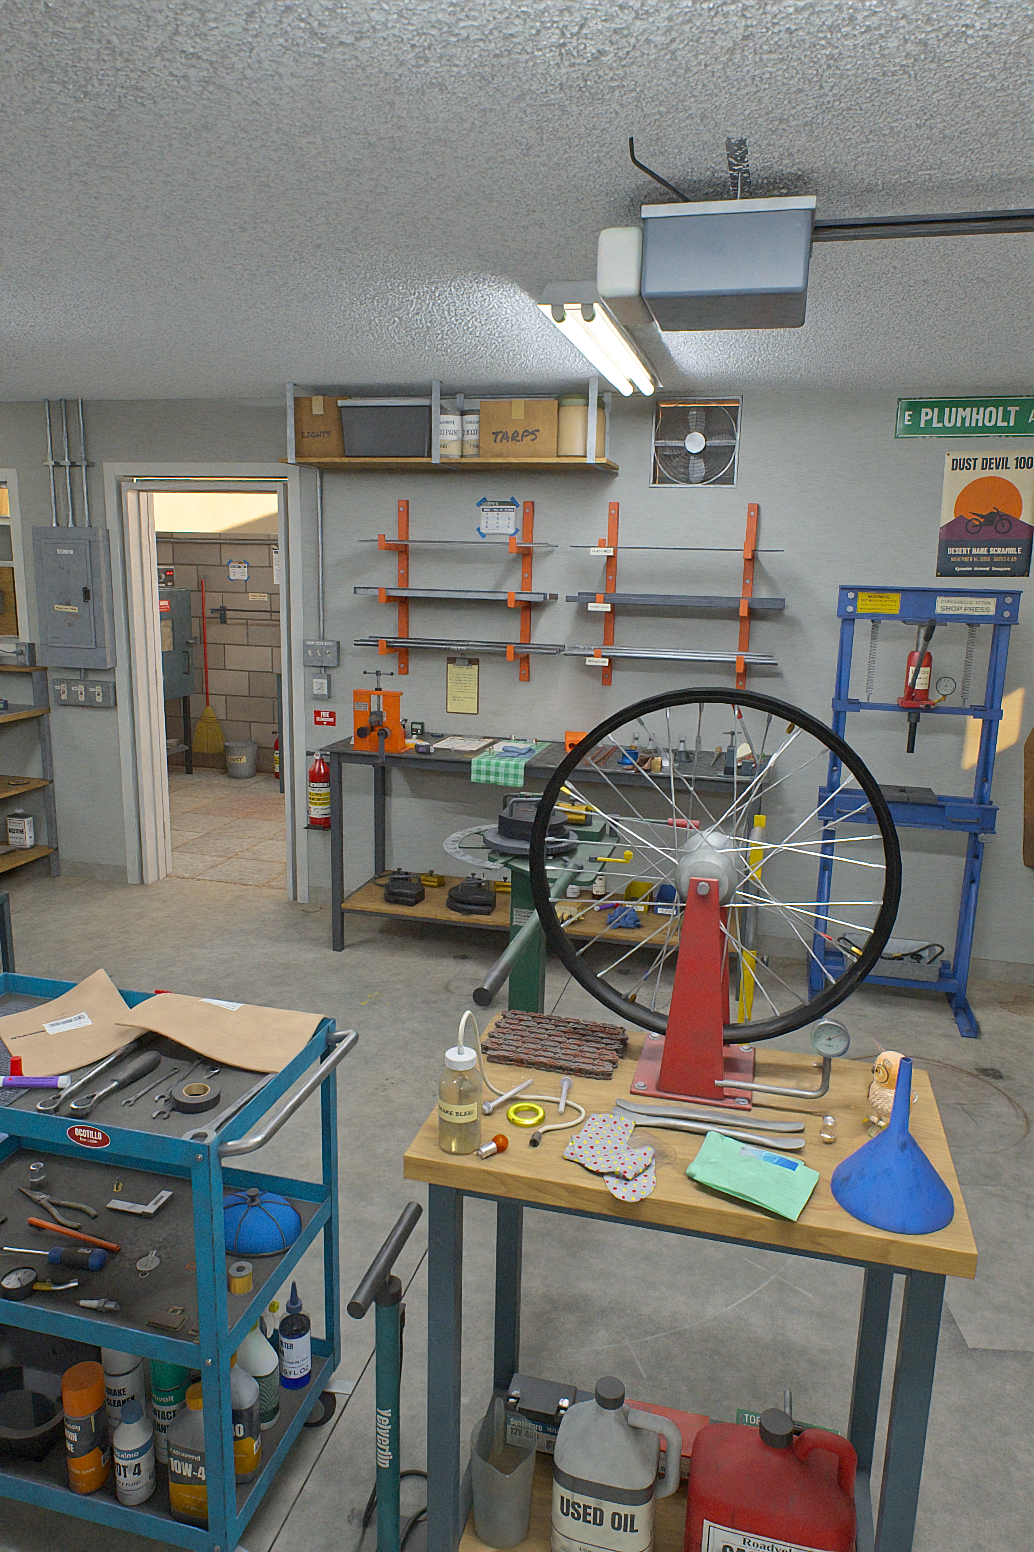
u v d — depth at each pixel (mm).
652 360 3515
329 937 4582
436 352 3463
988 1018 3920
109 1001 1946
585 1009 3912
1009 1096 3342
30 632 5115
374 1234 2585
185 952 4371
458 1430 1507
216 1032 1799
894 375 3684
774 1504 1447
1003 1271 2506
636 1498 1492
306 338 3296
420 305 2828
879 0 1253
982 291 2543
